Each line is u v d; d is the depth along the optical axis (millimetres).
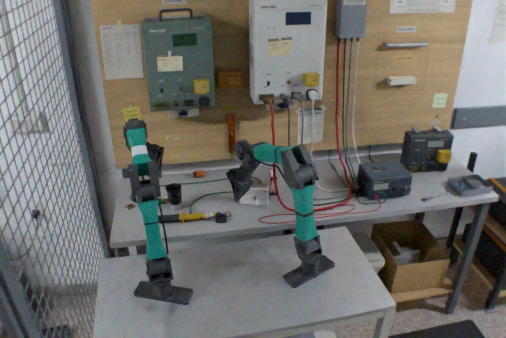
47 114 1951
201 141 2067
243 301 1453
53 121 1972
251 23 1738
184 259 1644
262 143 1627
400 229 2486
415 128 2077
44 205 2174
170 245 2425
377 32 1944
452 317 2286
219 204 1900
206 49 1718
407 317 2306
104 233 2218
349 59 1948
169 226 1766
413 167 2076
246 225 1765
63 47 1744
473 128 2383
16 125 1911
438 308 2350
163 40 1672
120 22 1743
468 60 2170
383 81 2069
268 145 1565
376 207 1856
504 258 2264
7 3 1690
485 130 2405
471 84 2242
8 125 1941
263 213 1836
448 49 2040
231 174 1723
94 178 2088
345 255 1646
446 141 2030
